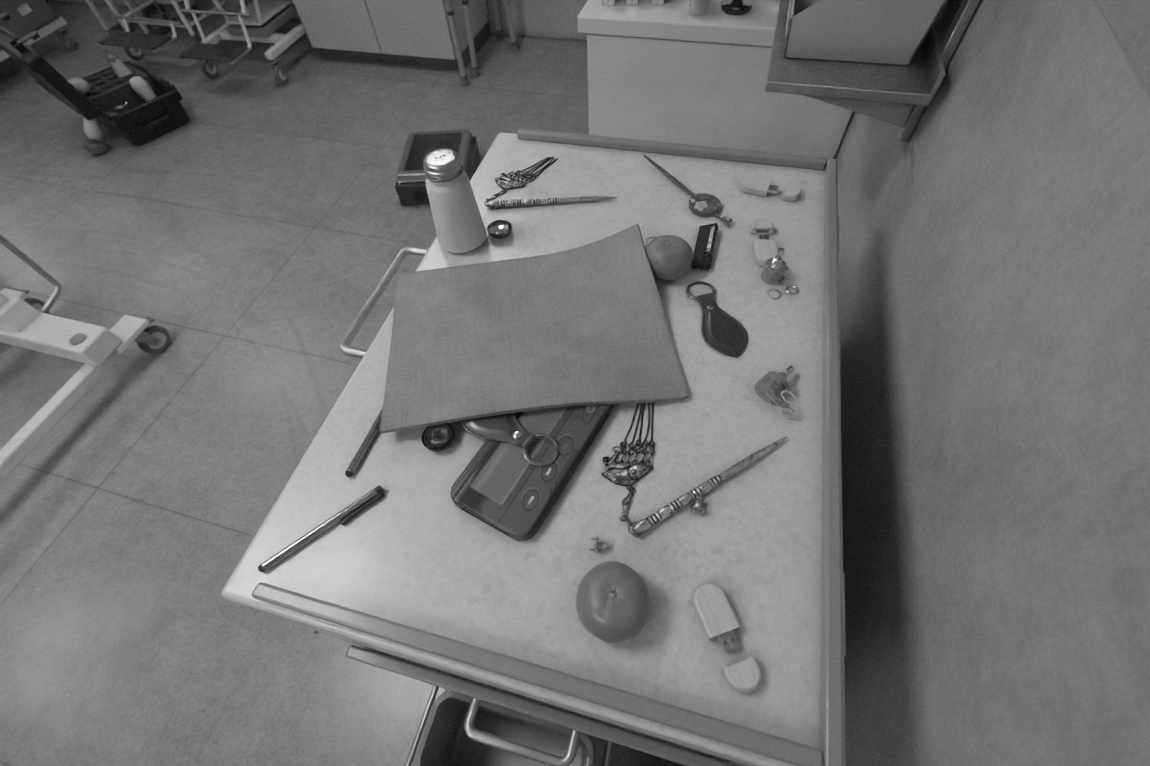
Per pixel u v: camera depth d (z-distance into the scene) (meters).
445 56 2.783
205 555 1.425
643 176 0.684
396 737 1.168
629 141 0.709
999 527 0.376
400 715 1.191
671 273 0.556
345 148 2.512
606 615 0.354
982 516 0.398
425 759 0.630
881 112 0.726
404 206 2.236
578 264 0.587
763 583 0.395
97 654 1.298
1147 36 0.337
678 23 1.082
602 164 0.703
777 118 1.181
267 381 1.748
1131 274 0.309
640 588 0.367
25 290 1.889
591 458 0.461
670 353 0.515
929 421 0.511
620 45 1.150
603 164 0.703
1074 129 0.389
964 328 0.483
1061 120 0.406
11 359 1.865
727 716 0.349
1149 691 0.246
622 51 1.159
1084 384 0.326
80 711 1.230
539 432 0.465
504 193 0.679
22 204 2.395
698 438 0.466
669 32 1.099
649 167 0.694
